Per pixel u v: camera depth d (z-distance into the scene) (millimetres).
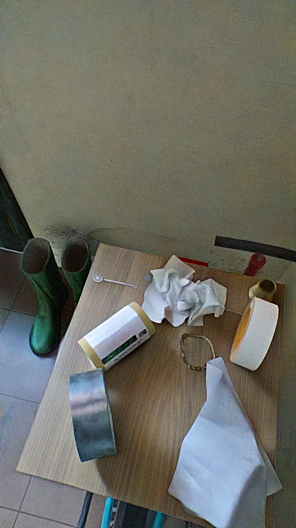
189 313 676
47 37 695
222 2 579
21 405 1302
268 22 588
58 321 1425
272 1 565
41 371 1357
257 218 1000
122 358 607
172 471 558
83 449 483
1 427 1268
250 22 593
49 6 647
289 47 611
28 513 1163
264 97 694
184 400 606
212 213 1026
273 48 617
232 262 1230
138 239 1243
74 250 1256
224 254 1198
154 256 737
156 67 692
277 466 913
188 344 652
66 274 1173
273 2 566
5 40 723
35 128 905
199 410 600
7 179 1121
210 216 1040
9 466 1217
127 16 628
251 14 584
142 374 624
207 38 627
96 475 552
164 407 600
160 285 683
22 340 1408
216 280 716
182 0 589
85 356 635
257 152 807
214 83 692
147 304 671
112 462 560
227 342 656
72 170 1009
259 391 618
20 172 1074
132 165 934
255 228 1041
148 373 625
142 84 729
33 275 1152
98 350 574
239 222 1033
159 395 608
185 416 595
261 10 577
